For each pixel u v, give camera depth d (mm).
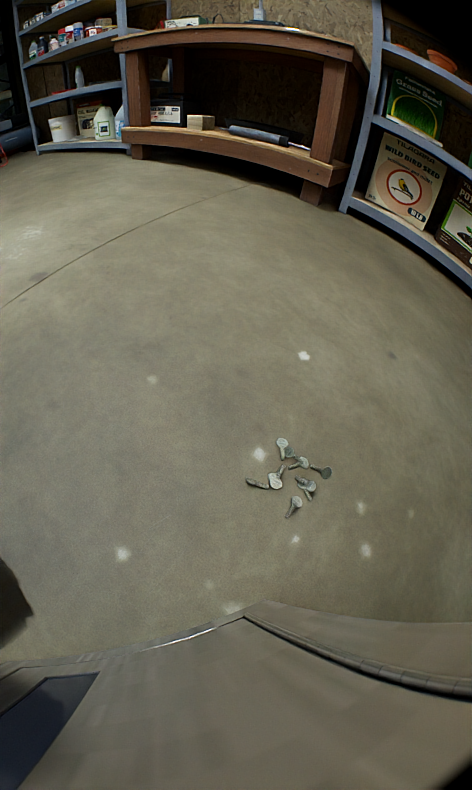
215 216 787
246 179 1067
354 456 384
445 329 547
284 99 842
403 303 588
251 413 428
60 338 519
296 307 552
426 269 735
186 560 330
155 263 635
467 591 230
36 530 351
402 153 549
